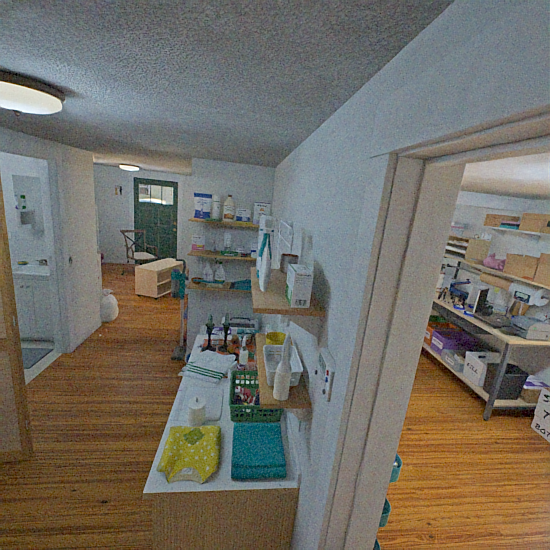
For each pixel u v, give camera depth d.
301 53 0.612
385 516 1.431
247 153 2.167
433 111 0.415
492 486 2.217
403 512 1.953
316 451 0.907
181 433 1.211
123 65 0.777
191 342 3.321
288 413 1.356
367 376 0.653
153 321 4.296
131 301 4.932
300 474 1.062
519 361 3.409
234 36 0.574
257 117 1.146
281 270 1.322
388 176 0.552
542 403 2.811
